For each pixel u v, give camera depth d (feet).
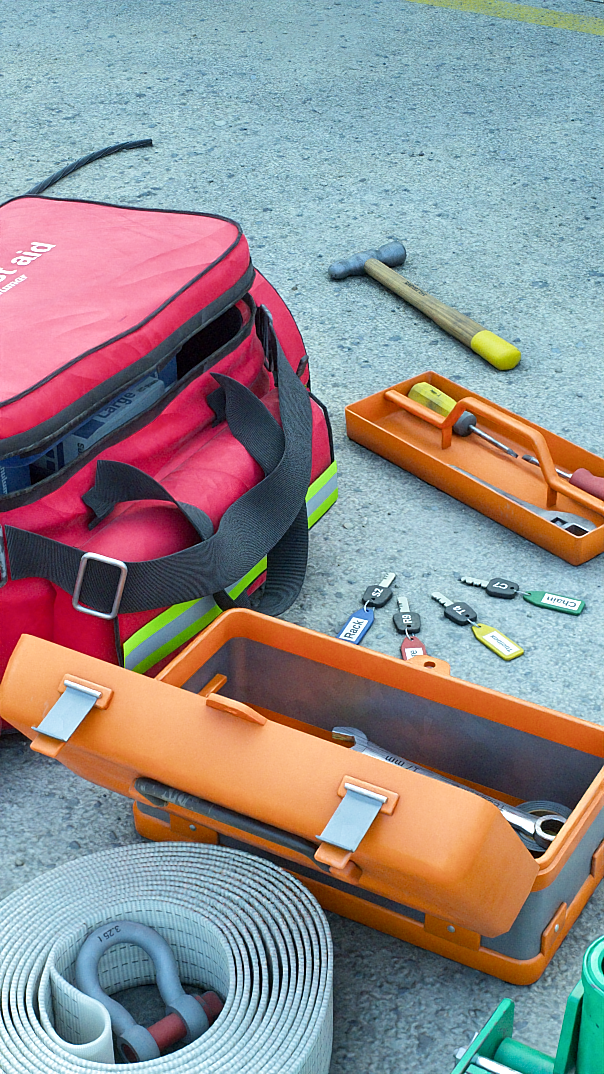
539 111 9.223
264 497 5.320
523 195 8.366
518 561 5.959
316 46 10.036
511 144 8.867
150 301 5.223
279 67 9.767
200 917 4.310
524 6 10.581
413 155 8.760
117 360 5.038
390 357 7.102
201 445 5.419
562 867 4.337
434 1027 4.361
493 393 6.866
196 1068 3.942
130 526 5.033
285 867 4.684
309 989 4.134
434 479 6.304
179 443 5.386
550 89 9.477
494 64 9.788
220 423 5.524
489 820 3.751
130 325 5.116
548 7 10.565
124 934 4.315
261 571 5.520
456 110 9.239
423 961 4.534
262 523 5.312
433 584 5.855
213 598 5.268
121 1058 4.289
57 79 9.638
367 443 6.518
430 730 4.940
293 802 3.847
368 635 5.635
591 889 4.686
